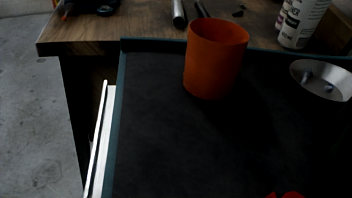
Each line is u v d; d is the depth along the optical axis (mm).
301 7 442
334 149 271
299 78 371
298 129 330
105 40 577
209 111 363
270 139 326
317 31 524
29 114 1834
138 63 440
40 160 1605
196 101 377
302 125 333
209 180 305
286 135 327
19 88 2014
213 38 357
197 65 338
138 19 625
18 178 1556
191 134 344
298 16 454
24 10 2766
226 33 340
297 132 327
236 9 635
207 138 338
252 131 336
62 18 614
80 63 665
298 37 480
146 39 452
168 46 453
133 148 342
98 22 633
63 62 665
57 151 1626
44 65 2146
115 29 603
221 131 342
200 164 318
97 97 794
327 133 280
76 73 690
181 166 320
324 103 325
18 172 1579
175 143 339
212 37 357
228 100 372
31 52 2295
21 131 1755
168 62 435
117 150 344
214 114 359
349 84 336
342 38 454
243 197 288
